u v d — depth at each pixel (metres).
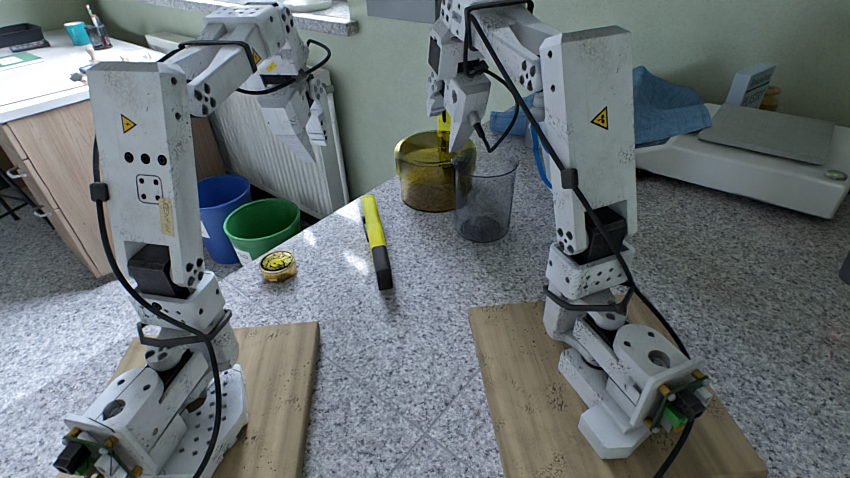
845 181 0.503
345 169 1.778
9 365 1.576
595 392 0.333
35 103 1.496
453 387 0.383
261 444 0.336
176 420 0.319
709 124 0.604
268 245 1.613
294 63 0.408
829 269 0.476
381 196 0.640
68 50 2.100
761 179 0.545
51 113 1.544
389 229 0.574
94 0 2.617
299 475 0.322
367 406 0.373
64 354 1.604
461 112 0.446
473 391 0.379
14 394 1.477
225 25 0.359
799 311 0.432
